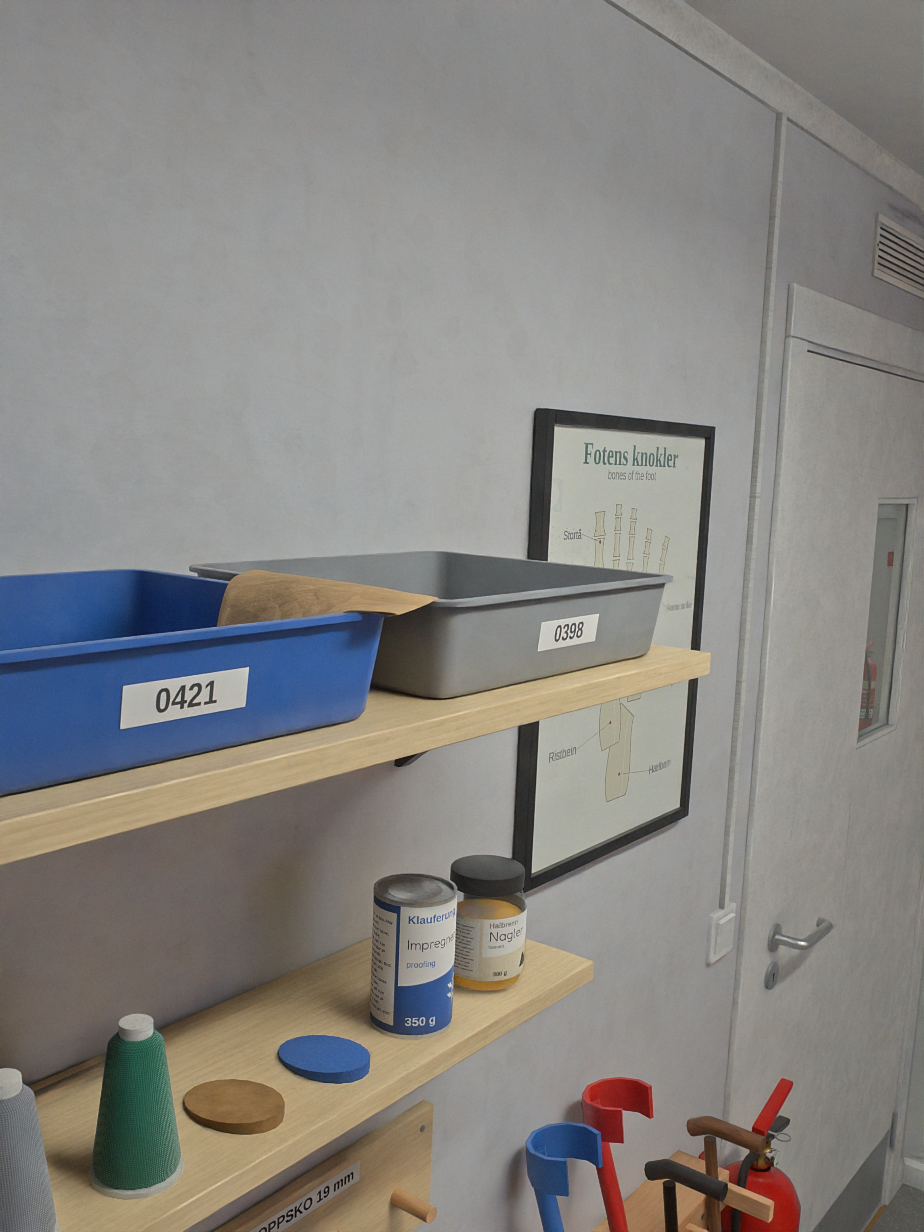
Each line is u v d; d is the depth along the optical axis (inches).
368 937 46.32
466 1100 53.31
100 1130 29.62
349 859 44.86
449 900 38.14
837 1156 100.67
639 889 64.61
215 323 36.72
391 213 42.51
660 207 57.80
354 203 40.95
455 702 30.72
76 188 32.28
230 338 37.27
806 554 78.03
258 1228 42.08
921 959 113.85
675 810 65.56
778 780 78.78
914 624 99.65
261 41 36.80
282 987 41.48
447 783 49.30
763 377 68.91
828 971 92.29
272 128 37.60
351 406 42.05
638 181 55.87
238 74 36.24
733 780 72.26
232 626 23.96
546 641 33.89
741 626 71.09
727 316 65.02
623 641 37.64
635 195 55.80
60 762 21.48
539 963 44.44
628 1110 61.04
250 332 37.90
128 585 33.77
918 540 97.79
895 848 103.11
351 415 42.10
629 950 64.53
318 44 38.72
